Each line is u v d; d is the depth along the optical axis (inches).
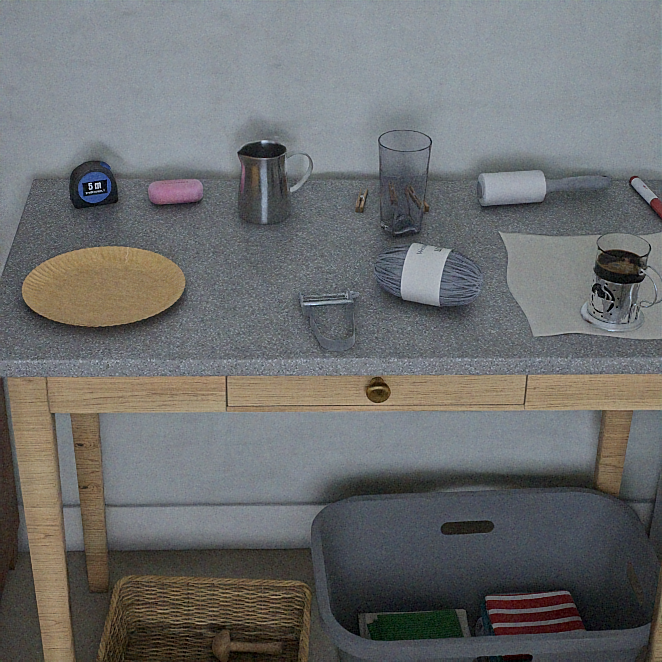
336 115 92.34
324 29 89.25
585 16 89.48
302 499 108.97
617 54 90.90
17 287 79.29
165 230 85.60
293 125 92.59
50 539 80.96
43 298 78.14
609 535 100.68
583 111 92.88
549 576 103.40
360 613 102.50
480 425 105.92
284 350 74.16
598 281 75.73
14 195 94.47
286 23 88.95
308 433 105.70
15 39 88.83
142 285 79.73
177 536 109.80
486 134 93.47
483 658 99.91
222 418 104.67
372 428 105.68
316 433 105.73
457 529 110.53
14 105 91.13
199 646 101.28
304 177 87.83
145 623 102.19
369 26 89.26
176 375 73.68
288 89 91.26
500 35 89.91
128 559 109.53
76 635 102.34
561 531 102.08
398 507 100.10
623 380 77.18
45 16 88.13
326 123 92.61
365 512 99.99
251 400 76.82
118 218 86.84
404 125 92.90
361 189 91.05
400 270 77.12
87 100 91.13
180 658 100.12
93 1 87.74
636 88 92.18
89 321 76.17
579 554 102.47
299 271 81.54
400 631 98.98
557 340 75.57
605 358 74.21
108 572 106.50
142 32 88.90
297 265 82.15
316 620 104.12
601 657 90.75
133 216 87.11
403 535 100.98
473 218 87.80
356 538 100.52
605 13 89.43
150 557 109.77
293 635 102.18
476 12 89.06
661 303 79.14
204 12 88.37
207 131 92.58
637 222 87.75
